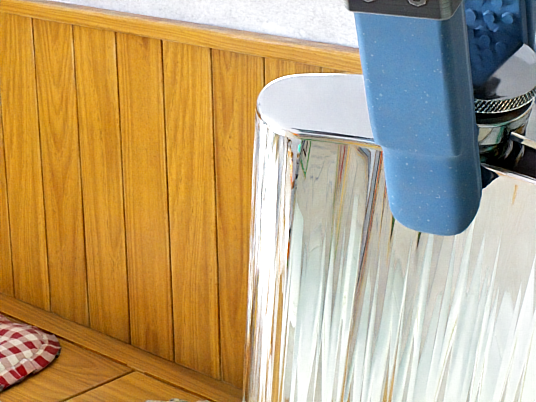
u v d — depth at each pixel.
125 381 2.036
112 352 2.134
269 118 0.329
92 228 2.160
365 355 0.364
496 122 0.309
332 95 0.334
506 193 0.314
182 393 1.989
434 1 0.273
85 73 2.092
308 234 0.344
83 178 2.150
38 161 2.226
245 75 1.847
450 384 0.358
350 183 0.330
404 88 0.291
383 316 0.353
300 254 0.348
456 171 0.300
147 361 2.096
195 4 1.914
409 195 0.309
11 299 2.358
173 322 2.066
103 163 2.106
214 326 1.999
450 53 0.281
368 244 0.340
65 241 2.218
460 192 0.302
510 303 0.331
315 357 0.370
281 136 0.327
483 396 0.354
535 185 0.308
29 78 2.197
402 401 0.369
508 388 0.348
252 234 0.357
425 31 0.280
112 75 2.047
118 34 2.018
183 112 1.952
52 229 2.237
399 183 0.309
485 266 0.329
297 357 0.372
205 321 2.011
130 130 2.044
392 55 0.287
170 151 1.989
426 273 0.339
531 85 0.306
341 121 0.327
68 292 2.241
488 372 0.348
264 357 0.377
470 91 0.293
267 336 0.371
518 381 0.344
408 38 0.283
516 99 0.305
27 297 2.329
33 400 1.995
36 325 2.240
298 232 0.344
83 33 2.076
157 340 2.101
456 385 0.357
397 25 0.282
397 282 0.344
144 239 2.073
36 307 2.319
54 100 2.162
